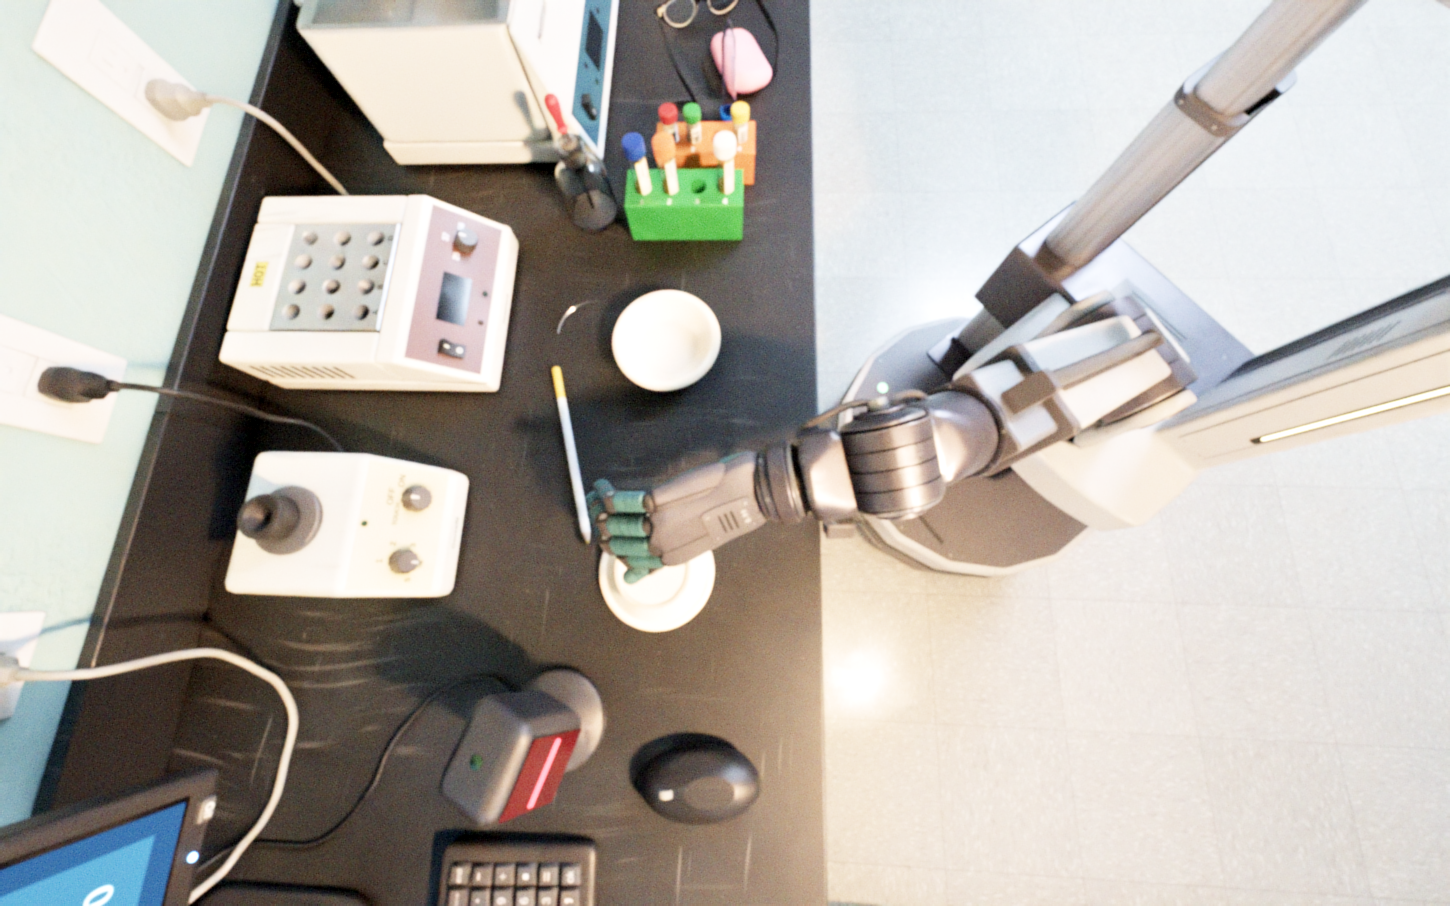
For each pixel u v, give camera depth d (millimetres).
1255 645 1295
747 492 399
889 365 1257
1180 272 1546
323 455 473
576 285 619
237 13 586
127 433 489
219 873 470
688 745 485
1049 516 1153
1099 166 1647
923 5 1842
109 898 327
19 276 414
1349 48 1706
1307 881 1174
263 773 506
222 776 507
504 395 589
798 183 637
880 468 366
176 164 526
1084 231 821
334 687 522
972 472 427
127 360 488
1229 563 1344
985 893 1200
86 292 456
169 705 513
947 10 1831
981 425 411
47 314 431
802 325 591
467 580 541
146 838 346
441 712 511
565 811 485
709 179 574
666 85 684
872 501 375
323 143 687
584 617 526
